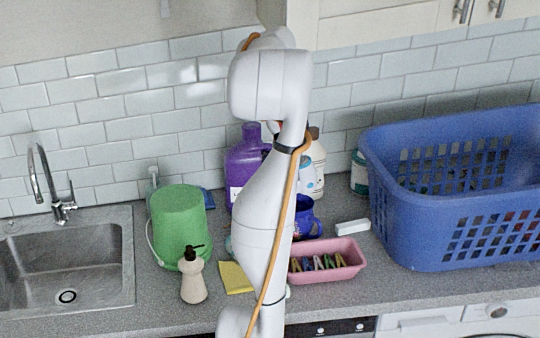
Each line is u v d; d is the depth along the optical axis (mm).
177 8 1488
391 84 1611
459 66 1577
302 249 1476
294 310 1365
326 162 1778
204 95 1636
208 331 1402
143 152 1759
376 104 1651
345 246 1463
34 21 1513
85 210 1876
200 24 1514
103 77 1603
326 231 1582
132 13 1497
